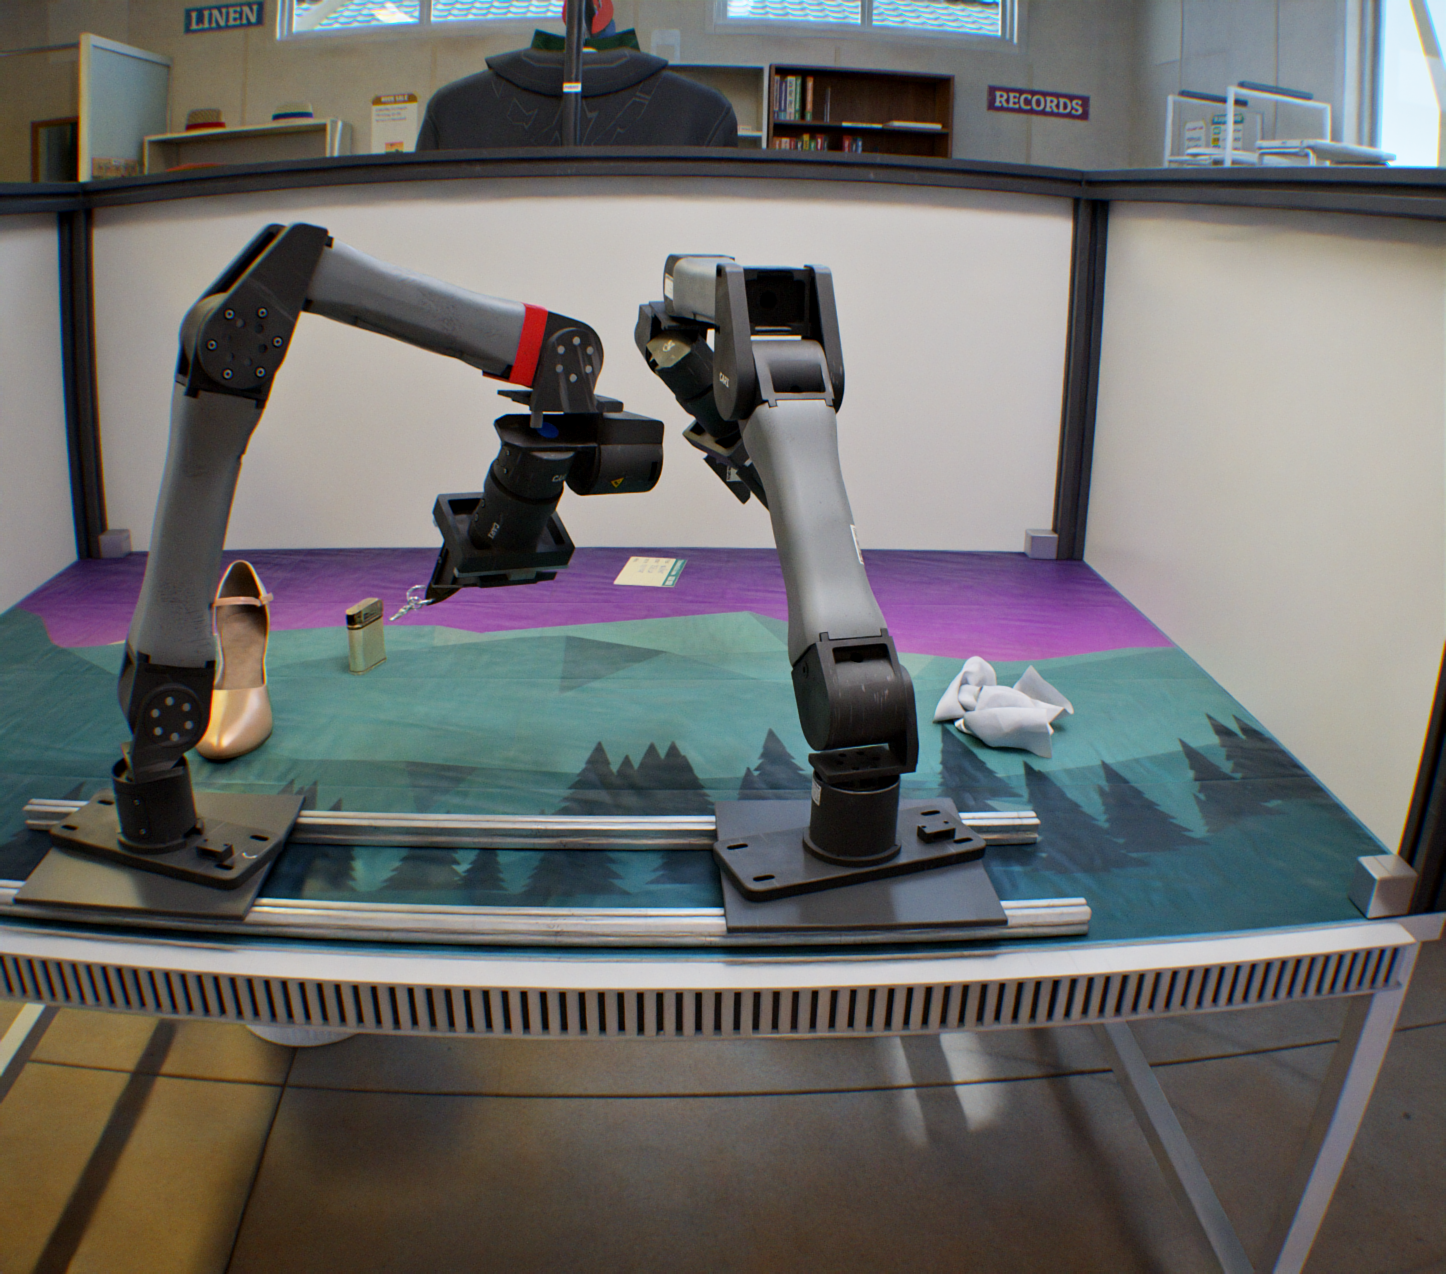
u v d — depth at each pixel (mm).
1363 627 1031
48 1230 1333
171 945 808
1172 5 4837
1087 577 1729
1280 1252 1012
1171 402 1467
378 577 1640
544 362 920
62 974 785
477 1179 1541
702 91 1800
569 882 924
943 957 846
